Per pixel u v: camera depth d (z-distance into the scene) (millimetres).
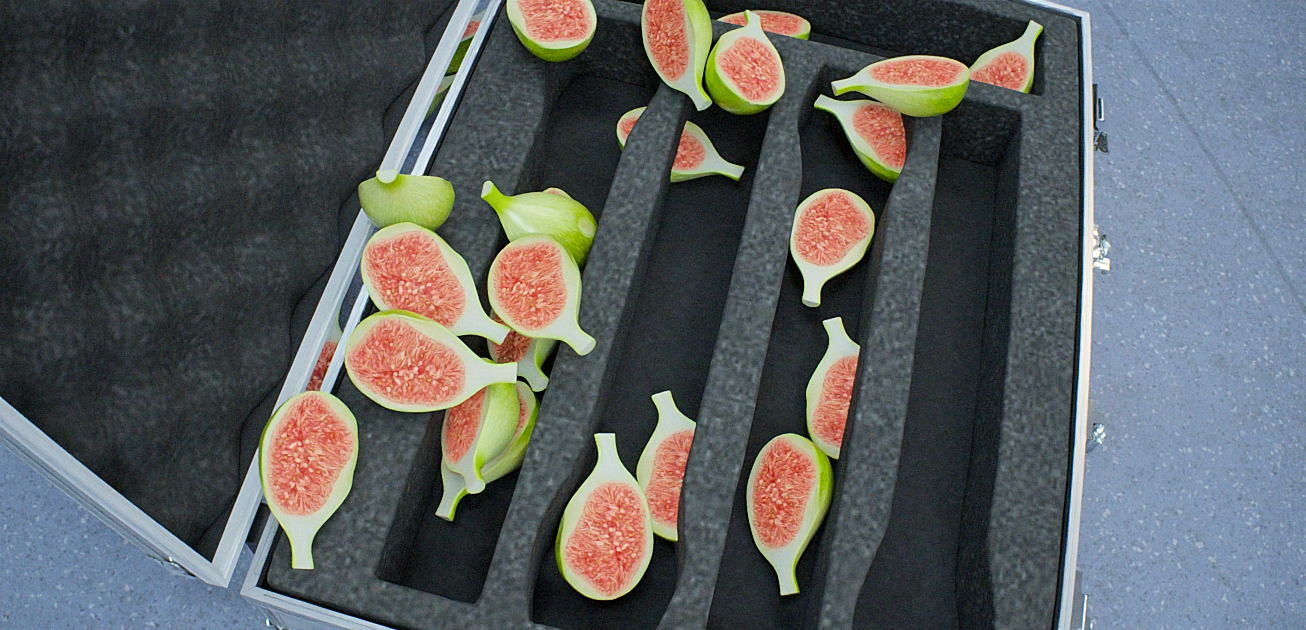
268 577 408
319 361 499
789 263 549
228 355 425
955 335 532
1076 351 481
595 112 592
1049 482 444
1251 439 519
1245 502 501
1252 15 683
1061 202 518
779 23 604
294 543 408
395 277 455
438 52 541
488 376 439
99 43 358
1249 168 611
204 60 403
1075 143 538
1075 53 571
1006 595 418
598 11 567
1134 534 492
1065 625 412
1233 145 619
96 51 358
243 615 457
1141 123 623
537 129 527
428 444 457
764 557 472
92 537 470
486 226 497
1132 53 653
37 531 469
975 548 447
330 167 472
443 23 554
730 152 582
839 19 617
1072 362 474
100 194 363
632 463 492
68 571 461
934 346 528
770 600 462
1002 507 437
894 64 537
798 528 456
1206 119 629
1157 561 485
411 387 440
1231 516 497
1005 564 425
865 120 562
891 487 441
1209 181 603
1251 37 671
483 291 494
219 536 413
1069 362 473
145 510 382
